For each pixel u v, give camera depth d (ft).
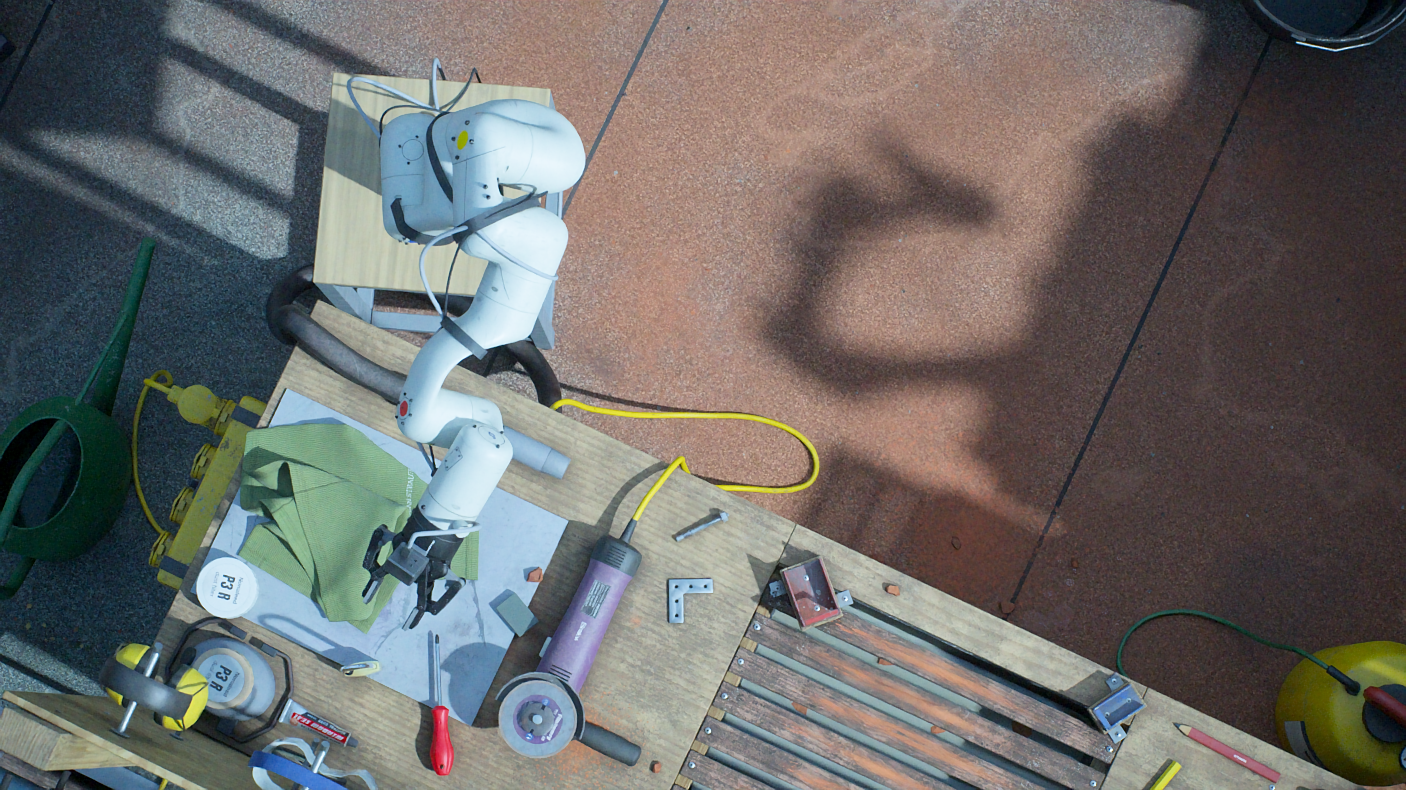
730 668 16.468
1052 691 16.824
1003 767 16.989
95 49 19.417
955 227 19.290
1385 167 19.306
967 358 19.226
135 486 19.167
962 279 19.265
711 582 16.490
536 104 15.467
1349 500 19.146
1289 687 18.701
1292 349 19.222
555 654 16.276
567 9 19.409
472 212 14.963
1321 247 19.270
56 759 13.477
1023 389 19.208
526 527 16.521
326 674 16.479
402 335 19.259
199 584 16.409
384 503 16.410
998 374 19.217
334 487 16.450
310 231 19.314
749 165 19.331
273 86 19.388
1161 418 19.196
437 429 15.171
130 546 19.172
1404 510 19.138
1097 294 19.250
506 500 16.532
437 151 15.713
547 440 16.567
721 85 19.372
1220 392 19.206
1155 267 19.260
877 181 19.317
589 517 16.535
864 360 19.231
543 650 16.348
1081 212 19.291
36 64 19.414
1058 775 16.411
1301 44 18.551
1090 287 19.254
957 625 16.478
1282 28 18.523
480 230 14.909
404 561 15.091
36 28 19.425
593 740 16.331
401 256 16.976
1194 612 19.065
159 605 19.142
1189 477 19.166
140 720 15.436
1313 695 17.836
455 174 15.132
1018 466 19.172
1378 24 18.539
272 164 19.349
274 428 16.559
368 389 16.506
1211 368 19.218
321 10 19.423
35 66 19.413
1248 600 19.104
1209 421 19.192
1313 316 19.237
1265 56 19.367
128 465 19.072
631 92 19.374
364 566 15.436
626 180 19.331
